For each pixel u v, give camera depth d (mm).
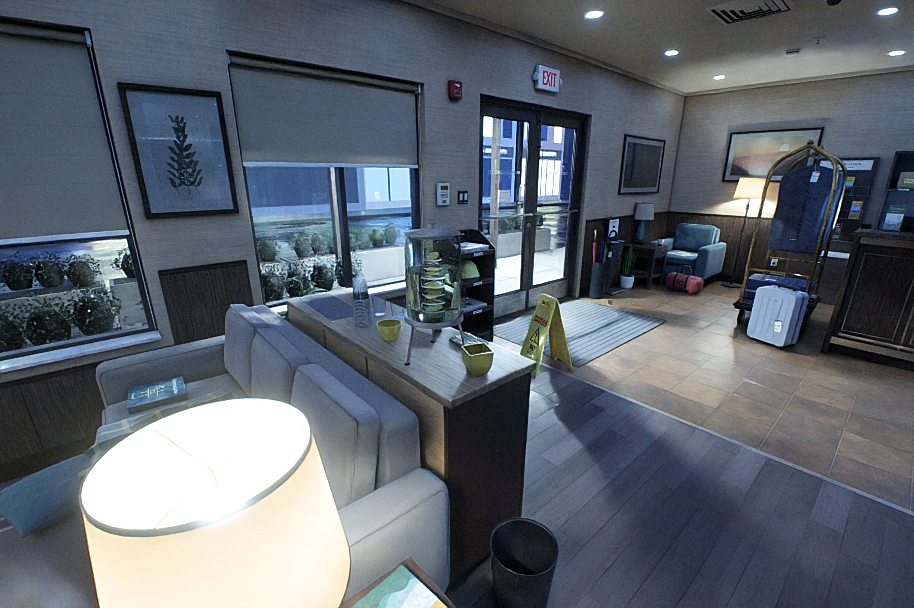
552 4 2968
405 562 984
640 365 3350
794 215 4236
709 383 3044
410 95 3131
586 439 2396
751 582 1516
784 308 3541
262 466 648
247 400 590
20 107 1813
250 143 2486
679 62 4401
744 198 5685
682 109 6025
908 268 3064
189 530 374
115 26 1900
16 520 1666
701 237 5960
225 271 2489
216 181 2336
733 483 2029
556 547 1388
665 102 5630
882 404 2723
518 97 3764
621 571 1575
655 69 4702
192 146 2219
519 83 3730
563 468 2155
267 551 421
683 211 6340
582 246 5084
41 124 1874
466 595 1487
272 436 620
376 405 1306
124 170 2060
